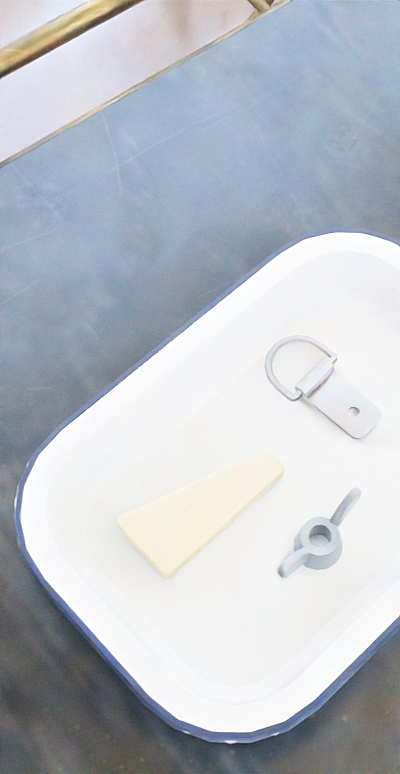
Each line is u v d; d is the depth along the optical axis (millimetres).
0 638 352
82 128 432
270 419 384
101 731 342
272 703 327
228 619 356
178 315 401
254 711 326
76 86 650
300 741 344
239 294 381
